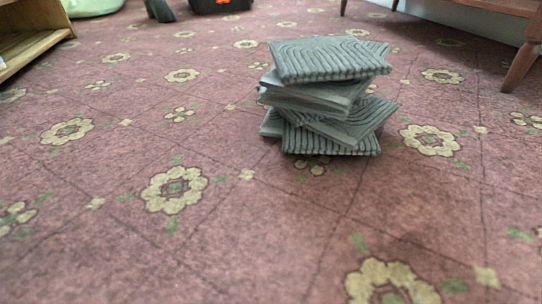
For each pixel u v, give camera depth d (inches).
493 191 14.76
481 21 36.81
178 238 13.06
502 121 20.20
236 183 15.92
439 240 12.50
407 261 11.74
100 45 39.80
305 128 18.06
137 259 12.25
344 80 16.04
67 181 16.55
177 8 61.44
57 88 27.84
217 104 23.87
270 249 12.42
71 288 11.30
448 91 24.37
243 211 14.24
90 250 12.70
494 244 12.25
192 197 15.15
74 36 43.49
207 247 12.62
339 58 15.36
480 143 18.17
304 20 48.02
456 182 15.39
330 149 16.35
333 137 16.38
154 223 13.81
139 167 17.38
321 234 12.97
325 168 16.71
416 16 47.58
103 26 49.56
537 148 17.56
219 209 14.40
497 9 22.96
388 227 13.15
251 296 10.80
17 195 15.74
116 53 36.50
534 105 21.90
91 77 29.93
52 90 27.48
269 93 16.80
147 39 41.54
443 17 42.53
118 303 10.76
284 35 40.75
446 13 41.88
